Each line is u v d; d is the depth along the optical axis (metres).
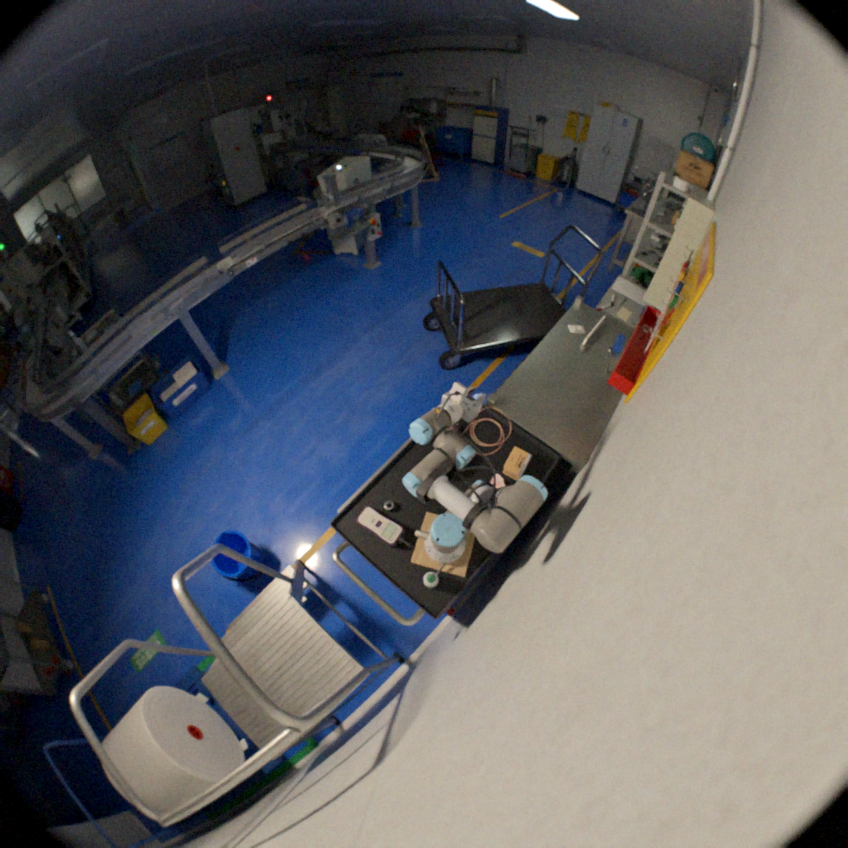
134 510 1.951
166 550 1.813
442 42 4.132
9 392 2.612
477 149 5.552
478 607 1.103
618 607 0.236
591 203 4.710
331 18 2.010
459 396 0.857
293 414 2.403
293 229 2.359
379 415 2.387
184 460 2.193
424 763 0.274
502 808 0.115
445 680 0.595
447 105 5.450
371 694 1.428
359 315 2.976
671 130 3.215
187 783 0.578
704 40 0.762
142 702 0.778
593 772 0.097
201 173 5.756
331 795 0.362
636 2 0.693
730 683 0.074
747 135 0.505
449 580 0.958
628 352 1.152
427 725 0.409
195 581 1.720
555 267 3.432
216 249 4.003
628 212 2.729
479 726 0.269
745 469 0.172
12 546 1.557
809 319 0.138
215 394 2.527
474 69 4.404
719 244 0.613
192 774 0.611
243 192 4.705
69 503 1.922
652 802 0.051
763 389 0.190
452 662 0.698
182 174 5.381
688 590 0.159
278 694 0.869
